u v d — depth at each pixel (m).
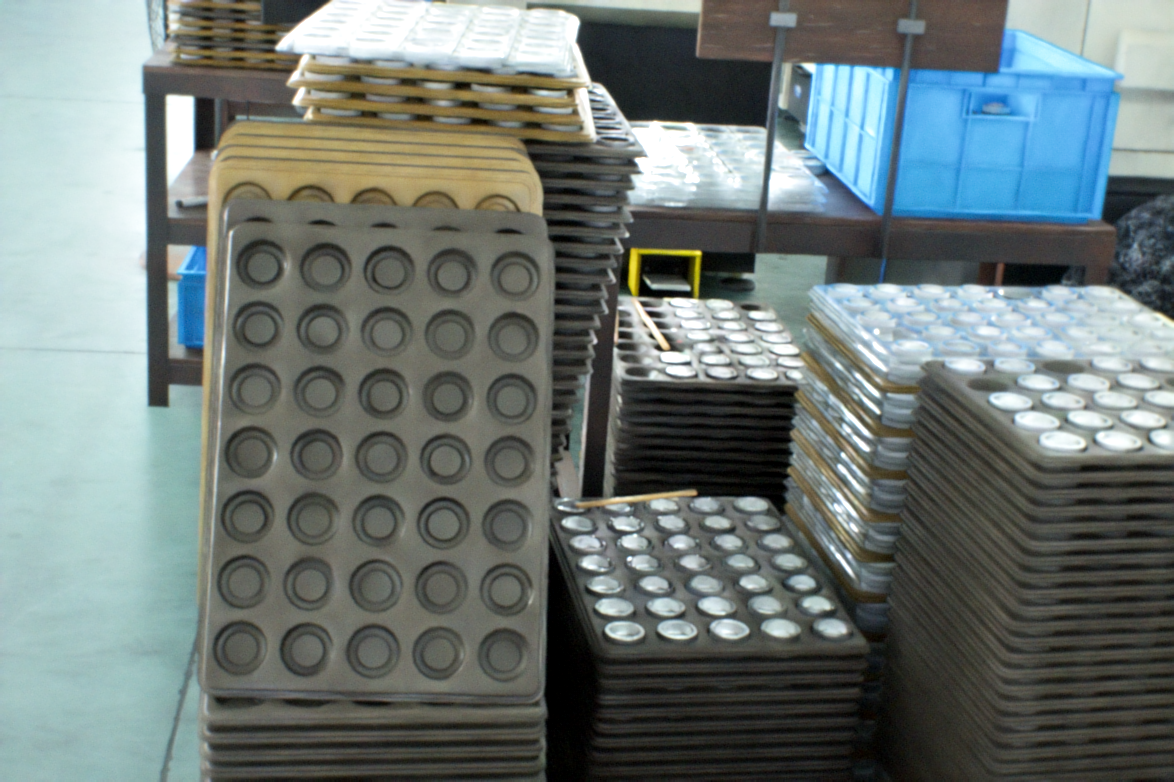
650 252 4.230
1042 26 2.777
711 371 2.487
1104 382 1.844
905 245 2.398
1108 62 2.805
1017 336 2.054
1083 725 1.755
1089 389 1.826
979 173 2.398
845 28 2.294
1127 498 1.686
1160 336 2.080
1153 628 1.736
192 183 3.531
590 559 2.032
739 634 1.897
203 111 3.819
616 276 2.375
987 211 2.408
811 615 1.939
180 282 3.375
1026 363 1.890
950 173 2.394
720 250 2.374
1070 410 1.763
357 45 1.806
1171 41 2.776
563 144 1.843
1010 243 2.412
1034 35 2.781
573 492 2.701
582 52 4.188
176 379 3.374
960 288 2.212
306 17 3.168
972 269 2.997
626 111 4.242
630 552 2.062
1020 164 2.399
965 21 2.307
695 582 2.000
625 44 4.191
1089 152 2.397
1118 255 2.736
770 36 2.288
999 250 2.413
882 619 2.062
